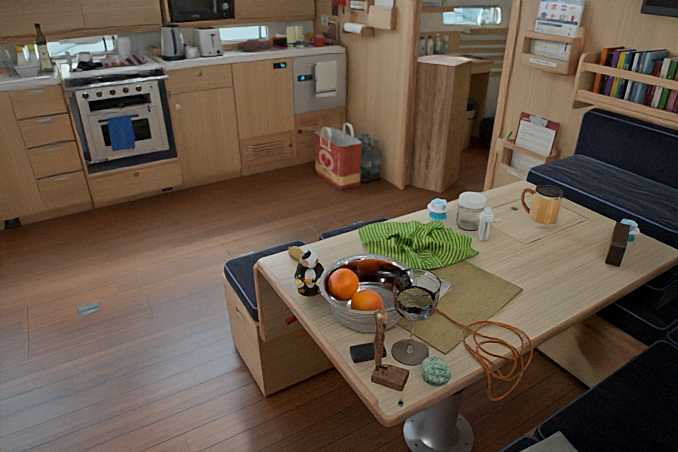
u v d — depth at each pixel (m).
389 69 3.230
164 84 3.020
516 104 2.395
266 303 1.390
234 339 2.005
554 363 1.932
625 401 1.227
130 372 1.895
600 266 1.266
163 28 3.019
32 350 1.991
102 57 3.262
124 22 3.165
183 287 2.407
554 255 1.315
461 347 0.997
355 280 1.058
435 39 4.324
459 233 1.423
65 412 1.711
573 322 1.079
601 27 1.908
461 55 4.301
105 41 3.326
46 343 2.031
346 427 1.678
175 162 3.237
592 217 1.517
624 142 1.878
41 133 2.764
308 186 3.506
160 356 1.978
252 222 3.017
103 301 2.299
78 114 3.260
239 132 3.439
